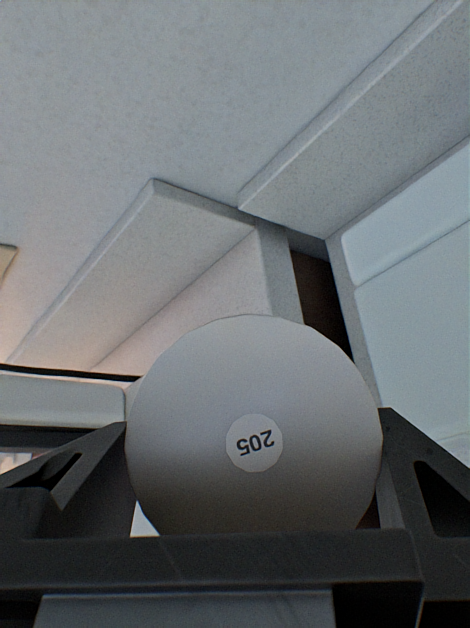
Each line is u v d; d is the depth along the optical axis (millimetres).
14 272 487
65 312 533
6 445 367
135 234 426
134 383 417
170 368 115
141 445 113
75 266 491
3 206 402
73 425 396
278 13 286
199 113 343
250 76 321
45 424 384
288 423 113
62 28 279
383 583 66
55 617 69
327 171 384
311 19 292
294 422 113
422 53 300
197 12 280
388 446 113
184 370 115
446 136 365
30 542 75
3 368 438
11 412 361
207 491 111
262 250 432
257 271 427
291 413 114
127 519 121
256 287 425
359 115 338
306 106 348
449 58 305
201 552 71
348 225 449
